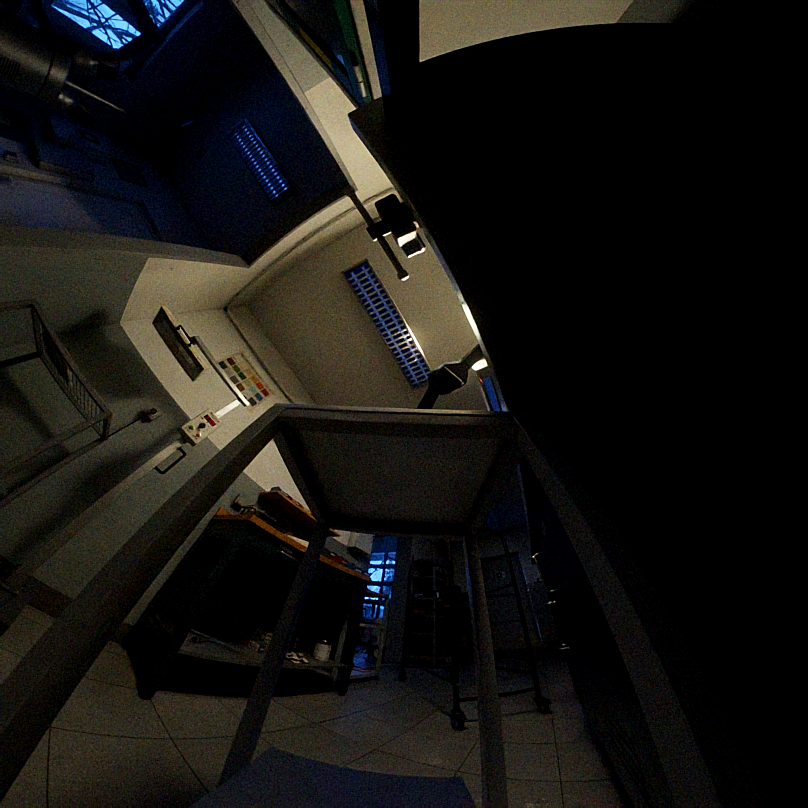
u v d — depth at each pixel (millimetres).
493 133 144
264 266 1430
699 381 265
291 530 1469
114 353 744
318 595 1239
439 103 123
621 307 247
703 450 184
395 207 264
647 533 168
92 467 520
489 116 128
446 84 94
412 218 280
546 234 216
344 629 979
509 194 194
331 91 283
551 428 326
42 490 296
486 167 176
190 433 803
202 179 1172
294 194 1358
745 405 160
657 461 234
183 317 1257
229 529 820
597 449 334
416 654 1529
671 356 266
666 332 246
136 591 77
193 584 671
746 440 133
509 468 348
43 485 306
